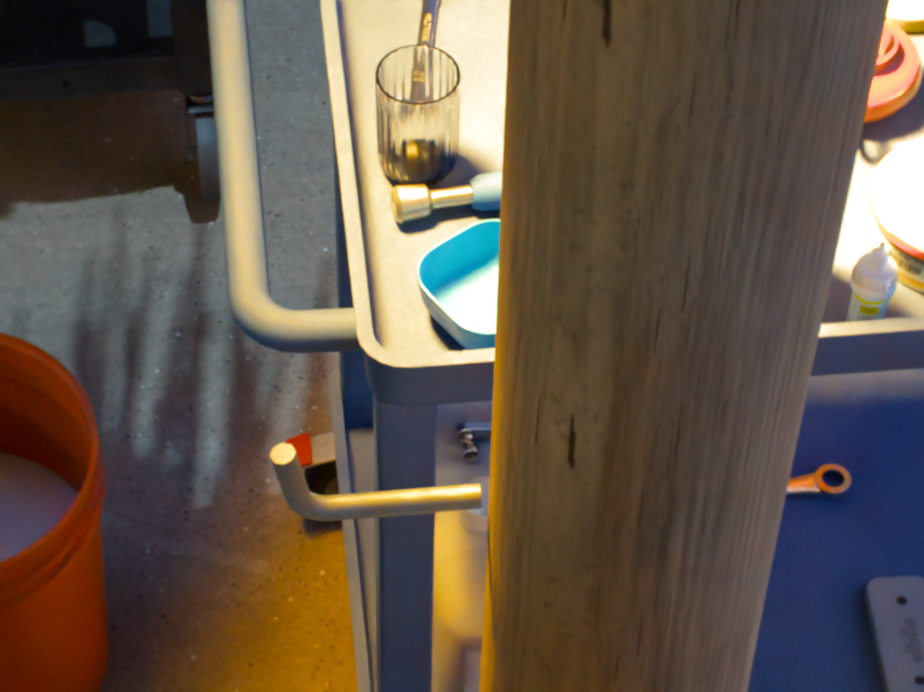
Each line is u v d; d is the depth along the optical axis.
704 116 1.171
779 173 1.213
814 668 2.494
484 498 2.245
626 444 1.371
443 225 2.015
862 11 1.162
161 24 2.988
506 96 1.295
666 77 1.154
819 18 1.137
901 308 1.969
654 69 1.151
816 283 1.319
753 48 1.138
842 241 2.011
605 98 1.181
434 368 1.874
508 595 1.564
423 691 2.238
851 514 2.609
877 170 1.988
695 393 1.331
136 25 2.987
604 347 1.314
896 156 1.997
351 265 1.919
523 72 1.227
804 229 1.264
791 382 1.378
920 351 1.921
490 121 2.086
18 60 2.948
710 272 1.255
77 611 2.486
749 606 1.552
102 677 2.652
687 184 1.207
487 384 1.896
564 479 1.420
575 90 1.189
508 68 1.276
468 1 2.173
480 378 1.889
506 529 1.517
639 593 1.480
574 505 1.432
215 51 2.068
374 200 2.030
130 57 2.944
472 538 2.258
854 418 2.685
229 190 1.972
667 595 1.481
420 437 1.950
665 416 1.348
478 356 1.867
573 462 1.403
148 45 2.966
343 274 2.473
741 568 1.499
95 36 2.974
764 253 1.258
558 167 1.237
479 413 2.681
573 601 1.504
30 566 2.351
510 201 1.314
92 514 2.426
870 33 1.183
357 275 1.913
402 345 1.939
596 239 1.257
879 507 2.615
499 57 2.132
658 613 1.494
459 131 2.079
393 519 2.031
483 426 2.643
